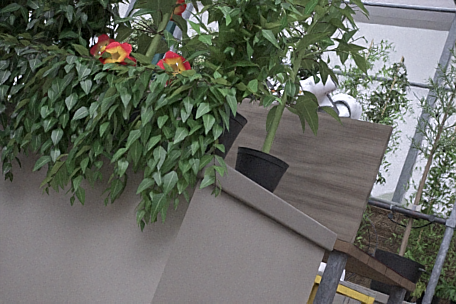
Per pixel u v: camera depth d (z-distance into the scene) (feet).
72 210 4.964
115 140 4.695
